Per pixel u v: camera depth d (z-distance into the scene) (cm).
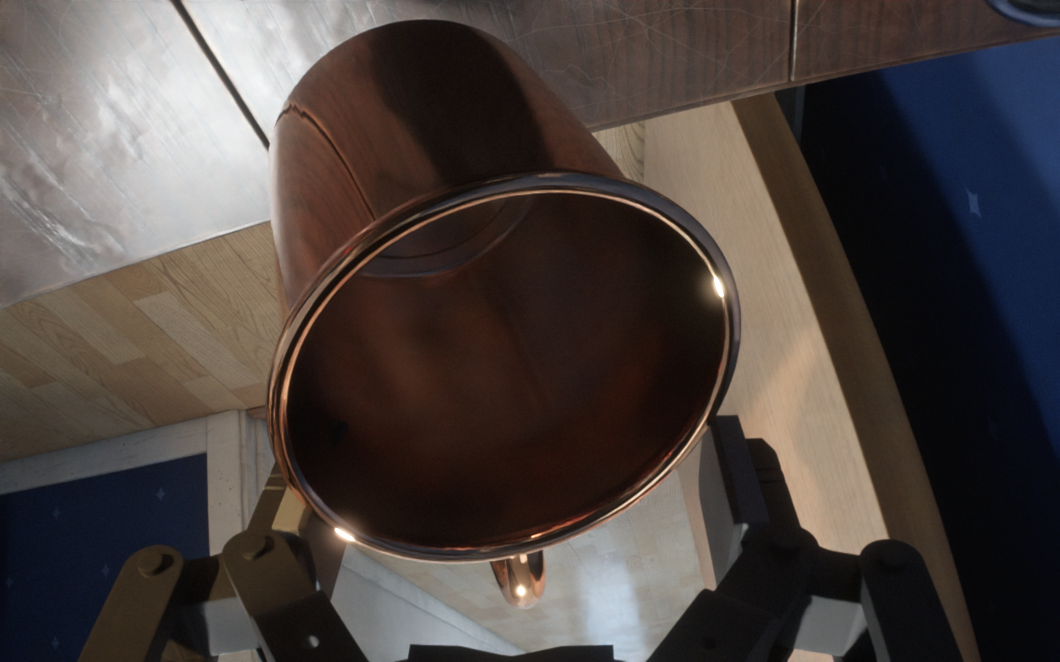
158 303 119.9
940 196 63.2
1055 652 53.0
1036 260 49.2
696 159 80.4
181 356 133.4
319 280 12.7
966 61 52.0
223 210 29.6
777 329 64.5
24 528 149.9
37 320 117.7
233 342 132.4
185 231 30.1
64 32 21.4
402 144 14.9
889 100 68.7
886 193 75.8
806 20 26.0
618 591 344.4
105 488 150.6
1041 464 53.4
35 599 141.7
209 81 24.4
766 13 25.6
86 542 145.7
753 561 13.4
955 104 55.8
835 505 56.5
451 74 17.2
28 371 129.4
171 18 22.0
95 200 27.7
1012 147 48.8
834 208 94.3
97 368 132.3
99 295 115.5
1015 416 56.9
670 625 459.4
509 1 24.0
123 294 116.4
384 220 12.5
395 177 14.1
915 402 80.4
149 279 114.6
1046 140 44.1
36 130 24.3
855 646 13.3
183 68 23.7
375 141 15.4
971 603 71.4
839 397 52.8
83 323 120.7
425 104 16.0
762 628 11.4
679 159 87.9
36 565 145.3
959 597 44.6
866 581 12.6
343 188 14.9
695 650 11.2
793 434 64.6
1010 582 61.4
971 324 62.5
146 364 133.7
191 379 140.2
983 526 66.5
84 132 24.9
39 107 23.5
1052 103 42.2
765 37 26.5
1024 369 54.1
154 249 30.6
